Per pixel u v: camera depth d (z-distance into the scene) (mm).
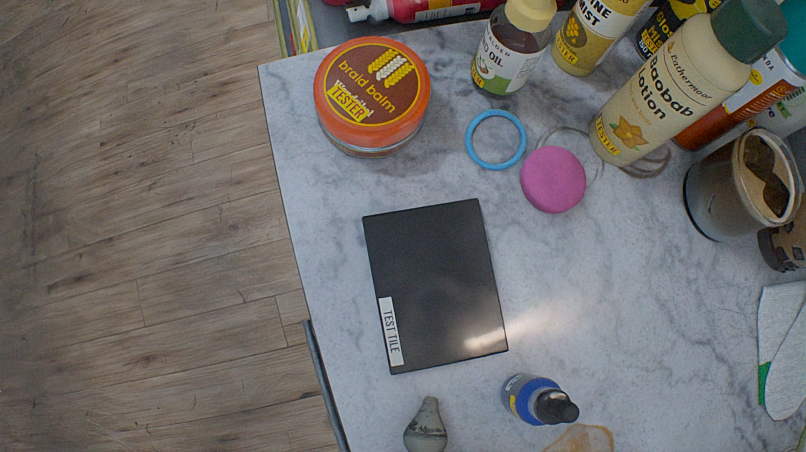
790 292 398
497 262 385
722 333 392
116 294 1192
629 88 332
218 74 1341
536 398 299
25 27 1319
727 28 219
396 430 353
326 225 378
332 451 1174
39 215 1204
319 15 524
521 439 359
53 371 1121
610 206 403
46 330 1142
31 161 1231
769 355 388
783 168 340
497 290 372
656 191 411
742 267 406
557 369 373
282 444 1165
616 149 380
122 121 1287
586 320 382
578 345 378
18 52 1297
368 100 350
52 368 1122
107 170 1255
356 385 357
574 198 381
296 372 1207
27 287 1157
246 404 1176
